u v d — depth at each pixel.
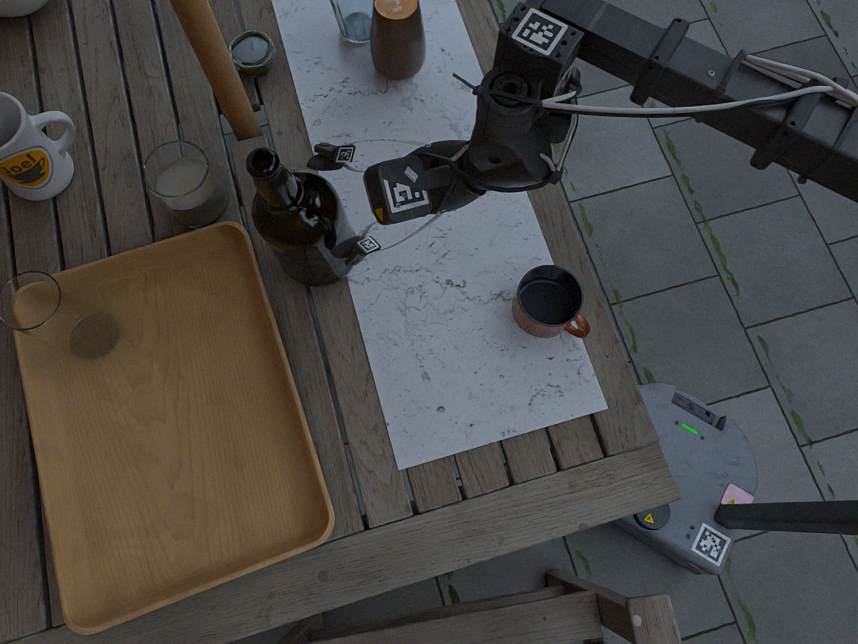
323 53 0.947
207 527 0.739
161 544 0.733
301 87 0.929
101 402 0.782
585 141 1.760
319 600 0.722
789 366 1.572
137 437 0.769
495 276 0.843
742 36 1.871
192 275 0.834
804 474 1.494
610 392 0.798
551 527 0.749
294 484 0.754
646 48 0.464
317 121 0.912
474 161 0.531
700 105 0.468
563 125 0.522
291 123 0.912
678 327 1.599
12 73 0.931
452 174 0.546
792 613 1.404
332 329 0.820
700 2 1.907
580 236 1.672
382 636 0.992
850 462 1.504
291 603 0.721
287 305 0.829
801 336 1.596
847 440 1.519
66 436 0.769
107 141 0.899
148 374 0.793
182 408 0.780
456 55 0.949
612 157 1.745
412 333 0.818
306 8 0.972
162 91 0.926
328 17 0.967
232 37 0.956
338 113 0.916
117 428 0.772
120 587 0.719
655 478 0.767
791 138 0.438
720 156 1.750
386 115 0.916
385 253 0.851
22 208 0.866
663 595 0.813
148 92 0.925
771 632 1.392
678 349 1.582
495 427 0.782
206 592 0.724
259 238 0.857
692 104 0.471
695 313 1.611
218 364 0.798
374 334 0.817
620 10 0.474
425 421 0.784
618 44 0.465
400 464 0.768
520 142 0.510
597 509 0.756
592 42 0.476
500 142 0.489
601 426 0.785
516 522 0.750
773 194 1.716
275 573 0.730
